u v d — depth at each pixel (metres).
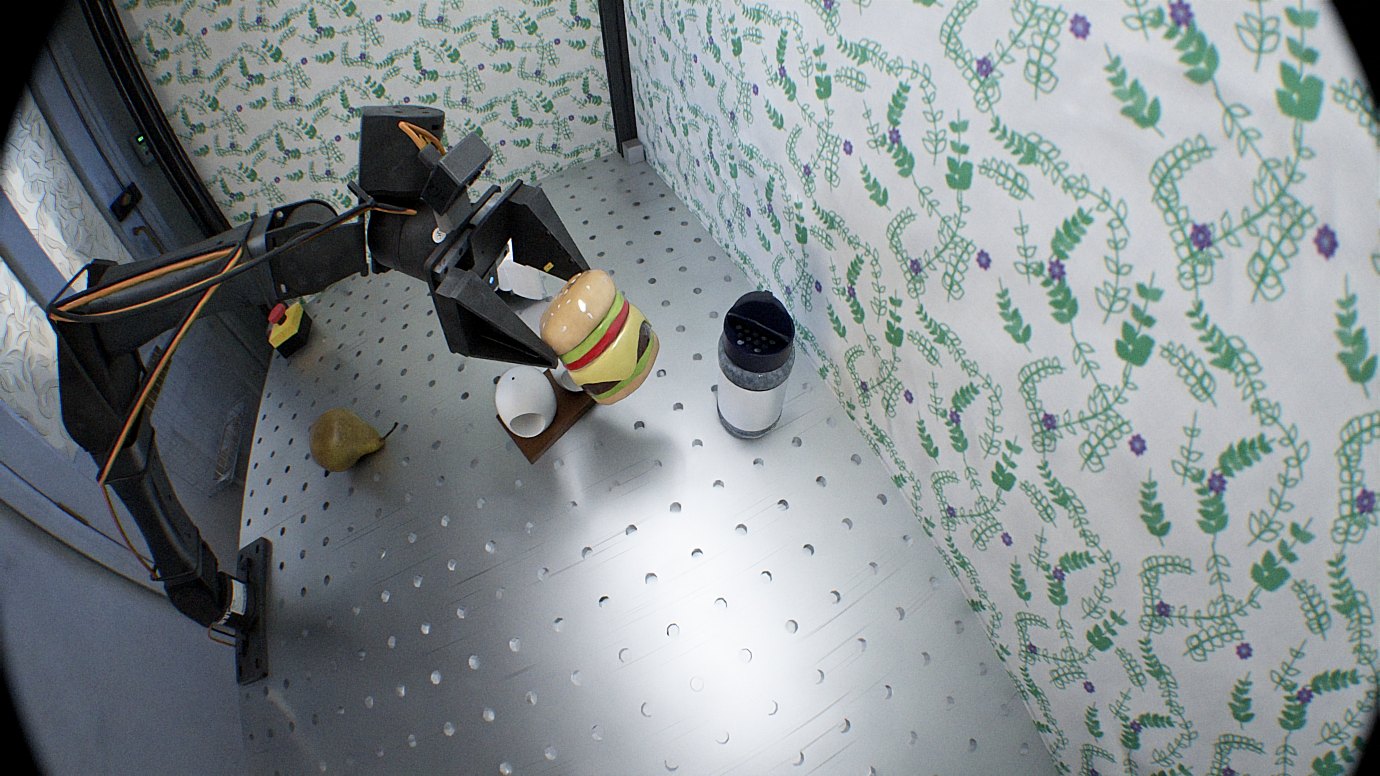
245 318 1.050
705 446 0.451
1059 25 0.111
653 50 0.543
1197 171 0.081
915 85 0.215
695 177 0.606
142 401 0.108
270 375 0.543
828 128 0.312
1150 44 0.074
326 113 0.443
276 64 0.329
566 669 0.336
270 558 0.370
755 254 0.532
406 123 0.205
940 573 0.367
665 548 0.396
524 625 0.356
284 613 0.335
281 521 0.398
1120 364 0.156
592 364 0.314
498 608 0.363
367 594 0.361
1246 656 0.078
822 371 0.487
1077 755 0.217
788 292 0.492
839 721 0.306
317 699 0.291
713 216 0.604
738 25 0.346
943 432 0.325
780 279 0.498
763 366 0.358
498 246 0.316
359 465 0.445
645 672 0.336
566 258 0.334
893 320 0.339
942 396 0.313
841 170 0.322
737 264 0.594
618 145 0.795
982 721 0.287
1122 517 0.172
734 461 0.441
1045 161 0.159
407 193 0.255
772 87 0.351
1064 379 0.197
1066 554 0.222
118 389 0.116
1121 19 0.081
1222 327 0.091
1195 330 0.106
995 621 0.313
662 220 0.668
